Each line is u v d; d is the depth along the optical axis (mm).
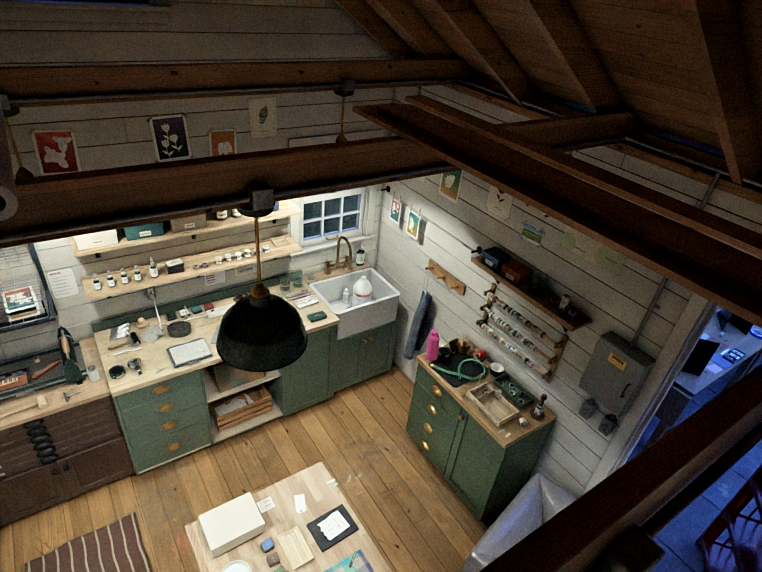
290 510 2342
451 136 1472
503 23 2148
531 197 1186
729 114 1529
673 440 619
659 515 644
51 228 1100
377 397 4173
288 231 3663
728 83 1423
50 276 2889
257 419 3743
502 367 3234
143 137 2781
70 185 1090
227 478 3421
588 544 497
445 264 3545
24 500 2948
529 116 2630
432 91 3209
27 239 1098
